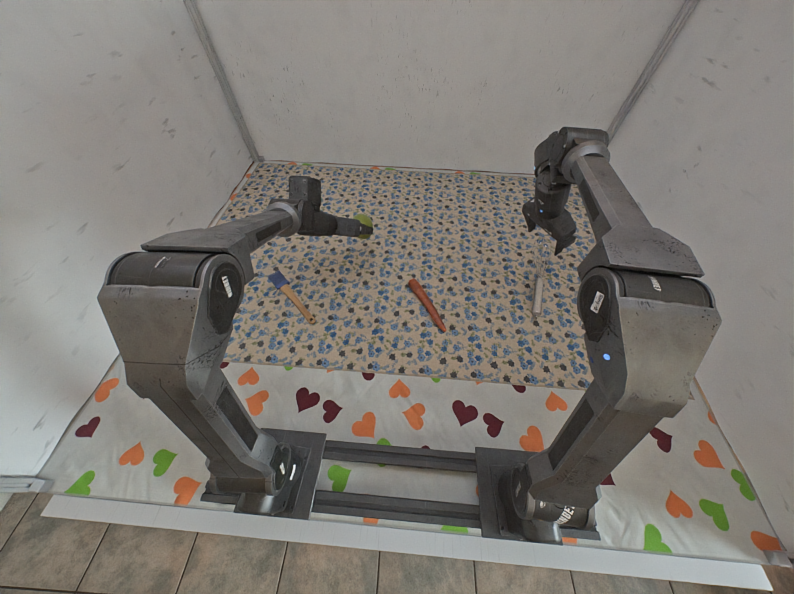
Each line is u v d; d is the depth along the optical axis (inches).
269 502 15.58
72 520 41.32
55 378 20.63
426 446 21.19
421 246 33.40
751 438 20.22
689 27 27.16
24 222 18.41
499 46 30.79
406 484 19.80
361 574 38.37
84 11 20.91
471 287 29.94
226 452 11.94
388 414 22.48
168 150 28.84
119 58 23.53
